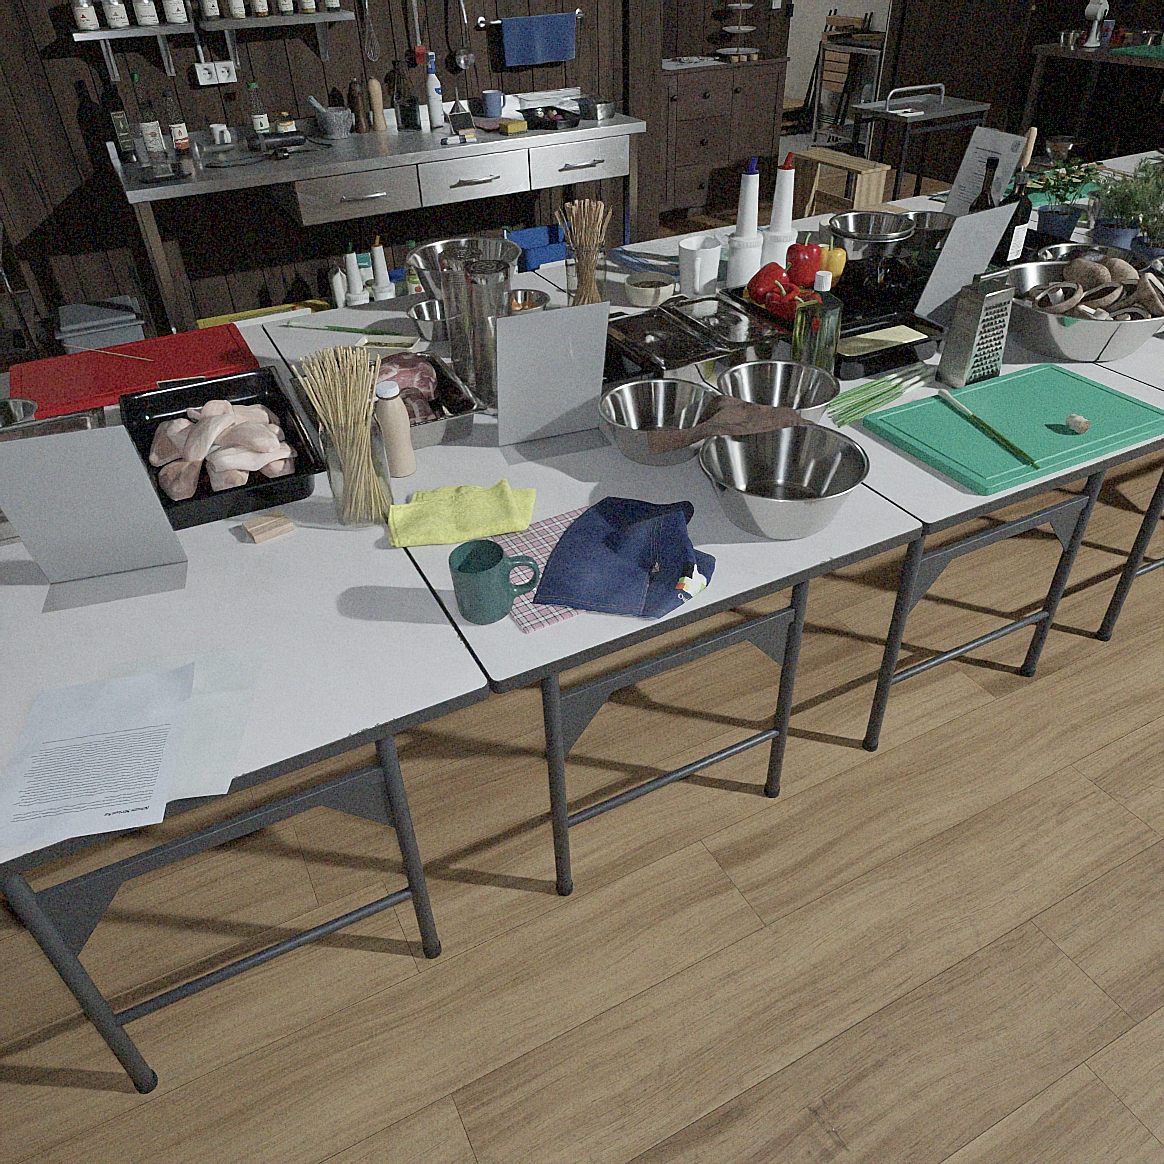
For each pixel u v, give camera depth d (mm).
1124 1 5365
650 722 2192
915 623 2461
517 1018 1614
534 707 2246
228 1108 1507
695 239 2395
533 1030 1596
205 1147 1460
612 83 4162
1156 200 2457
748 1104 1486
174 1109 1508
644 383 1808
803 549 1479
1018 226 2434
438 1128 1472
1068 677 2273
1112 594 2536
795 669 1774
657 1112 1481
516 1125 1472
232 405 1861
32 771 1139
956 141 6103
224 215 3705
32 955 1744
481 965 1698
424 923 1646
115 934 1775
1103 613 2470
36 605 1421
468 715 2231
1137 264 2310
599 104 3667
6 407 1903
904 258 2539
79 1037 1612
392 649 1309
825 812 1959
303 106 3631
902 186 6224
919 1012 1600
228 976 1482
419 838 1937
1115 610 2319
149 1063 1571
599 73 4111
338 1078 1540
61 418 1801
